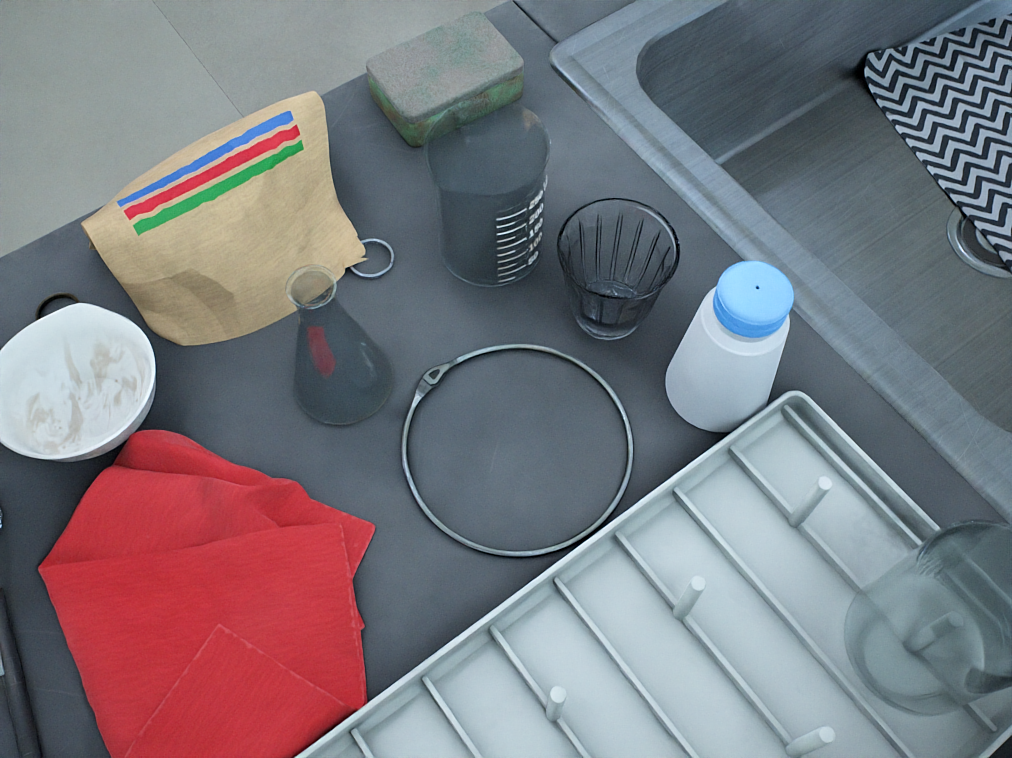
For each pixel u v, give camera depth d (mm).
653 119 669
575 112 676
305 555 511
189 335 582
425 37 665
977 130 914
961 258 846
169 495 525
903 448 555
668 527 529
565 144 662
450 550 527
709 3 723
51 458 511
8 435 526
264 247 577
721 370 507
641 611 507
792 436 554
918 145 906
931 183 886
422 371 579
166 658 491
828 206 874
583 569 518
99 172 1756
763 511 533
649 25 712
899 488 520
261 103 1834
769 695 487
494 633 494
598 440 558
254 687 482
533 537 530
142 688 483
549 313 598
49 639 504
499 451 554
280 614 495
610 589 513
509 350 586
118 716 475
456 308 600
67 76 1867
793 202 876
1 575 520
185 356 584
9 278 610
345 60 1887
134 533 518
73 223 630
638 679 491
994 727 472
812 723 481
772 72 847
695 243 623
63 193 1733
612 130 668
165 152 1778
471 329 593
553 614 506
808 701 486
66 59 1889
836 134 914
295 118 573
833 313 595
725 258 617
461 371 579
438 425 562
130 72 1872
